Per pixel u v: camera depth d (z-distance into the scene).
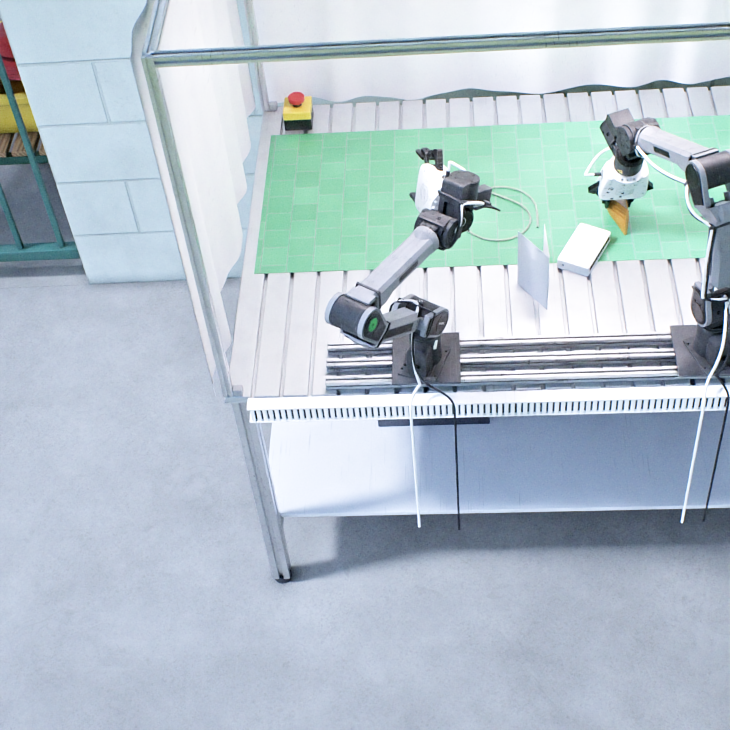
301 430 3.168
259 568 3.183
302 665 2.993
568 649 2.967
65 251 3.862
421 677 2.949
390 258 2.324
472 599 3.076
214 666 3.009
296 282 2.819
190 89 2.496
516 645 2.985
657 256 2.785
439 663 2.969
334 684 2.954
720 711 2.837
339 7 3.050
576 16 3.059
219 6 2.826
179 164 2.173
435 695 2.916
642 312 2.678
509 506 2.967
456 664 2.964
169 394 3.595
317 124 3.194
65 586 3.192
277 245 2.904
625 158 2.610
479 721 2.865
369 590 3.116
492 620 3.034
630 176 2.653
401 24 3.077
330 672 2.975
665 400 2.530
